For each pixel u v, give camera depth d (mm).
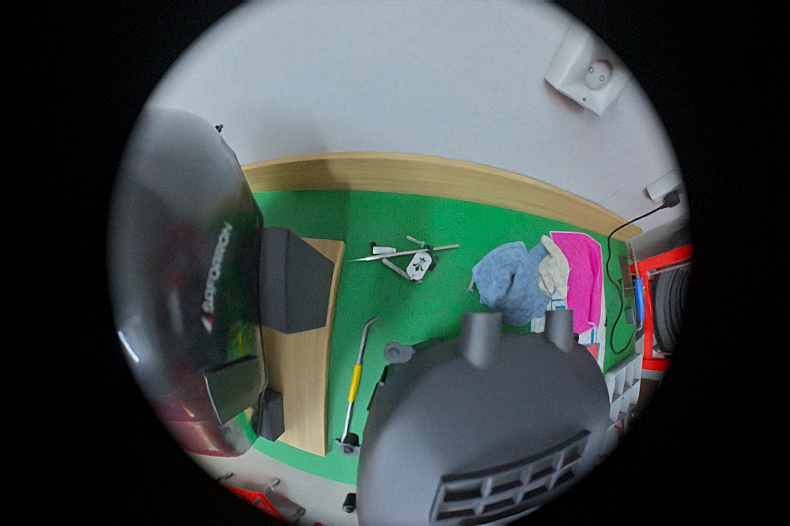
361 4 62
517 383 79
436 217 325
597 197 243
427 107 189
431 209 331
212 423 58
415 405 77
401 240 311
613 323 240
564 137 163
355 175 302
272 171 283
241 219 108
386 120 216
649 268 225
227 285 93
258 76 118
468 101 168
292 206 335
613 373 172
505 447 59
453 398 76
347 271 293
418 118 208
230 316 94
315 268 207
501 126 191
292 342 236
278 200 341
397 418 72
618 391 153
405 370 109
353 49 112
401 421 70
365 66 135
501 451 58
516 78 117
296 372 220
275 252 146
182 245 54
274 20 57
